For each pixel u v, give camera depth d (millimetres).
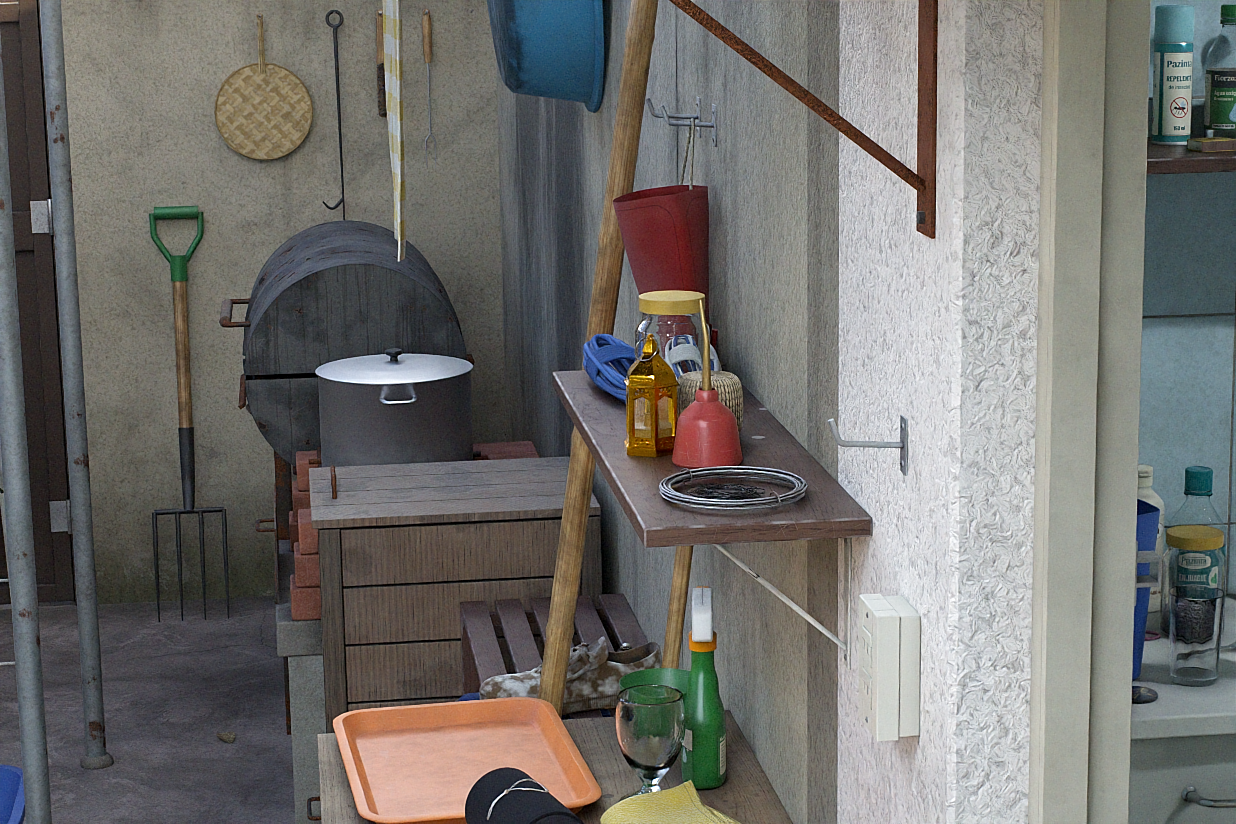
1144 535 3082
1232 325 3437
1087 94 1968
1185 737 3027
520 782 2700
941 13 2034
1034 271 2035
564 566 3347
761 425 2767
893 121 2210
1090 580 2051
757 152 2855
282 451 5231
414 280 5196
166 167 6241
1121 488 2052
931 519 2136
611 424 2785
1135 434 2044
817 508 2390
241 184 6274
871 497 2357
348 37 6237
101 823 4906
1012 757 2119
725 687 3231
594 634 3984
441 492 4364
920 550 2179
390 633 4245
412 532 4215
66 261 5009
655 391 2606
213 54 6201
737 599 3113
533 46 4122
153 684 5774
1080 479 2032
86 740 5223
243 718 5524
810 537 2350
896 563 2269
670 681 3150
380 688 4262
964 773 2116
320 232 5729
